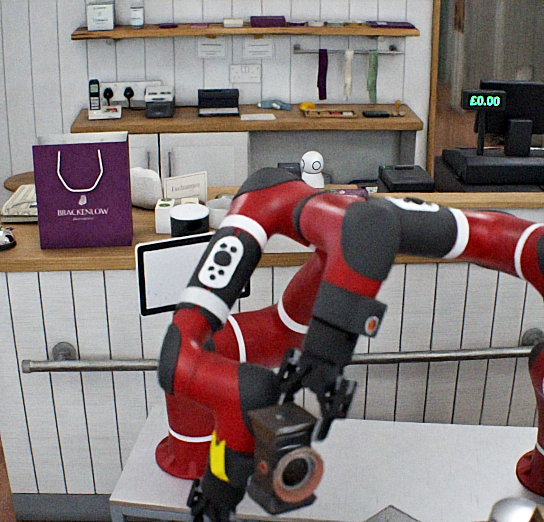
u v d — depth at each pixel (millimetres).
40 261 2392
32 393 2569
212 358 1374
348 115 3999
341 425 2208
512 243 1490
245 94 4249
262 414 1284
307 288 1730
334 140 4356
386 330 2568
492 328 2596
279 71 4216
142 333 2518
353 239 1234
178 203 2722
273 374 1368
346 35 4168
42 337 2500
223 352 1841
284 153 4364
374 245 1230
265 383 1346
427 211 1468
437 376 2643
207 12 4079
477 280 2527
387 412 2679
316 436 1261
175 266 1850
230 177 4011
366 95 4291
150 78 4183
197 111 4118
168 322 2509
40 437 2631
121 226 2451
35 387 2562
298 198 1591
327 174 4387
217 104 4098
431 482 1980
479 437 2148
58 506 2735
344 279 1240
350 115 3999
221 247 1495
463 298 2547
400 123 3968
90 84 3944
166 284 1856
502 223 1529
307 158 2871
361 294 1246
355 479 1996
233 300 1480
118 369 2450
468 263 2508
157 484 1972
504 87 2631
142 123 3905
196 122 3914
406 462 2056
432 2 4129
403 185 2612
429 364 2627
